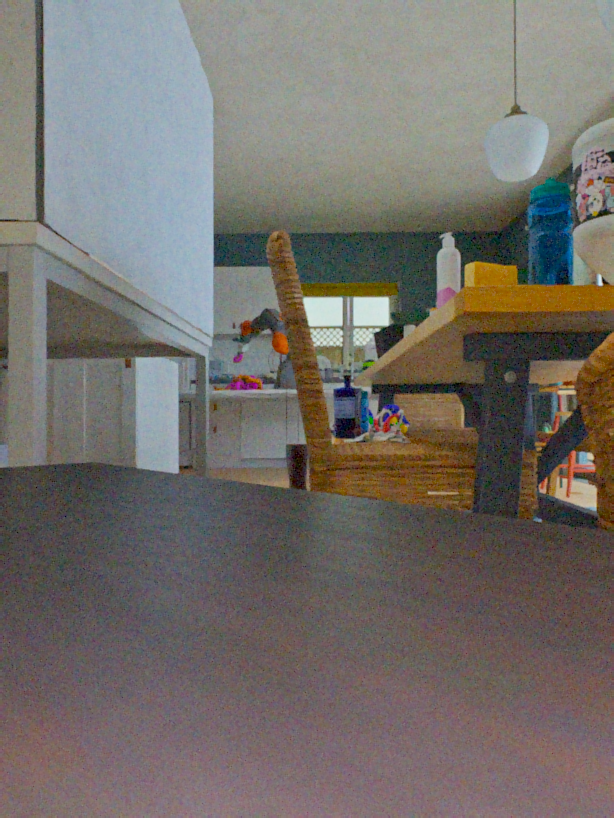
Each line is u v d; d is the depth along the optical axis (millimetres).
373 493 1199
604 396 842
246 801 107
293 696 147
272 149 4514
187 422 5904
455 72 3508
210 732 131
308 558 289
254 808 105
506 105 3885
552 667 164
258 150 4530
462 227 6415
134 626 197
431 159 4702
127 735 130
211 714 139
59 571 267
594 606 215
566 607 214
